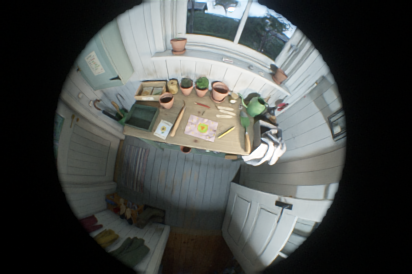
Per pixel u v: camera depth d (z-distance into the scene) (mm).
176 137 543
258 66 409
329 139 181
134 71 503
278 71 328
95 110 623
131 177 1184
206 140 556
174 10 149
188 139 547
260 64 404
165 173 1280
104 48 146
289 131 590
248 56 395
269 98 602
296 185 401
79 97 319
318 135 283
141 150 1320
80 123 454
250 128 611
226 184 1318
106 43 133
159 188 1207
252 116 635
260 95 607
